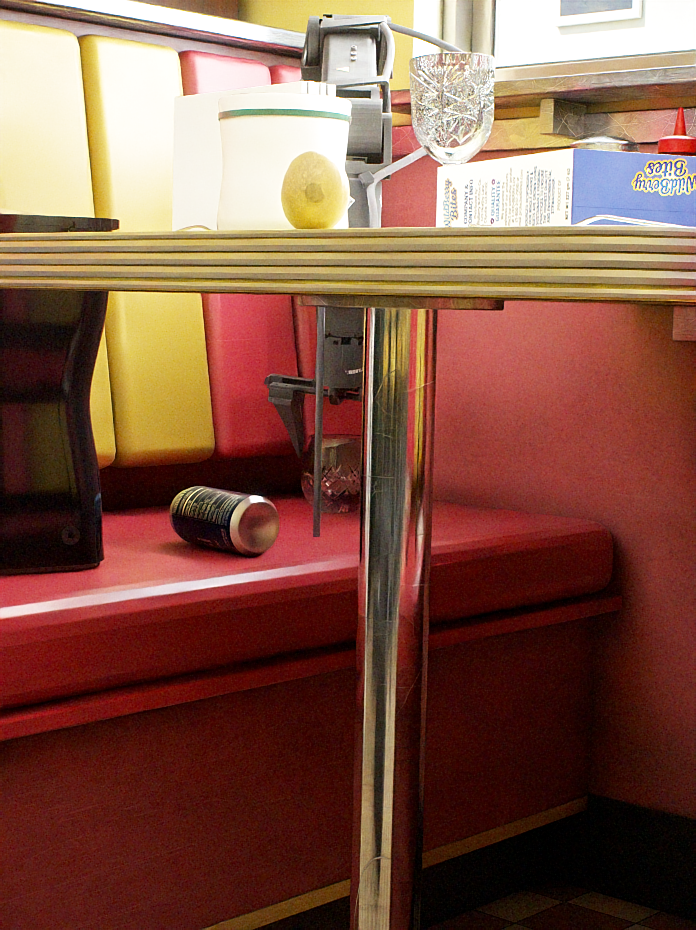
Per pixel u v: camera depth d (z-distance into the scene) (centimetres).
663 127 195.3
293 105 109.5
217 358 204.5
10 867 143.4
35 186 185.7
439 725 185.1
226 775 161.6
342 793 174.2
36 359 152.1
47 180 187.0
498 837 194.9
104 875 151.3
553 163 112.0
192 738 157.9
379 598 115.4
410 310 113.3
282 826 167.9
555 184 111.8
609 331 202.8
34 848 145.2
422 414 114.5
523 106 207.8
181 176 140.0
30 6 186.4
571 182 109.9
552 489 209.7
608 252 78.5
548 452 209.8
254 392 207.9
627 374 201.4
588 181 110.3
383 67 175.6
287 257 91.3
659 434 198.9
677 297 78.3
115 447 192.5
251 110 109.8
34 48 187.0
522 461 212.5
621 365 201.9
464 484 218.9
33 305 151.1
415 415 114.2
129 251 100.4
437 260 84.4
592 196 110.5
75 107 190.7
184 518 171.1
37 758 144.6
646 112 196.7
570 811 205.4
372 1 224.8
